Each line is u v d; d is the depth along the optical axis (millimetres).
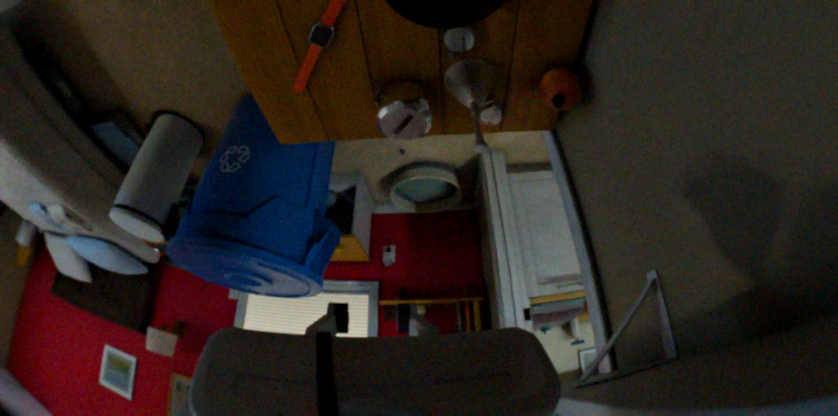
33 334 1296
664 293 309
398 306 216
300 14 438
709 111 245
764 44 165
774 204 166
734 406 59
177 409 1313
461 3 420
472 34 471
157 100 1439
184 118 1554
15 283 1454
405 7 405
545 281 1499
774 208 166
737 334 183
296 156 1316
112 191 1497
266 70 515
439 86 567
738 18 188
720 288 219
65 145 1119
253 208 1065
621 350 387
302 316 1859
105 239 1557
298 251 1111
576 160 591
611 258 451
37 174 913
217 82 1398
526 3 441
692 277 263
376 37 482
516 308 1336
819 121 122
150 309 1761
